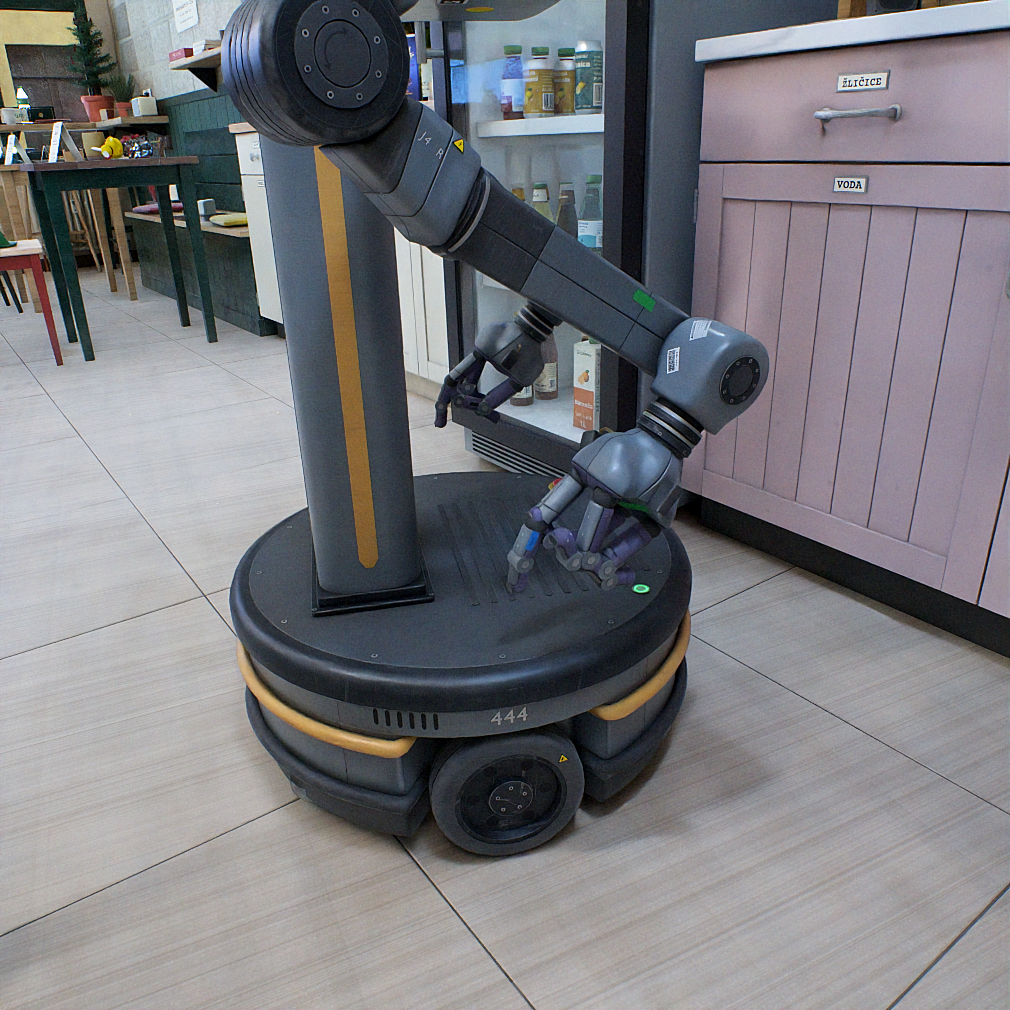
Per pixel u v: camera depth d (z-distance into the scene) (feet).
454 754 2.891
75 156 10.410
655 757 3.581
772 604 4.725
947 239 3.693
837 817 3.226
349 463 2.907
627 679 3.013
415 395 8.901
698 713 3.848
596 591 3.195
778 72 4.130
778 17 4.868
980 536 3.902
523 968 2.673
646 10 4.304
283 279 2.678
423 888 2.976
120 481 6.813
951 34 3.424
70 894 2.985
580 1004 2.553
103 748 3.731
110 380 9.922
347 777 3.003
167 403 8.913
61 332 12.809
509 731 2.833
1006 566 3.836
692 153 4.805
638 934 2.776
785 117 4.165
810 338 4.406
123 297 15.819
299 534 3.745
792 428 4.651
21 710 4.005
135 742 3.765
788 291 4.442
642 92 4.456
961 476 3.924
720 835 3.164
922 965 2.629
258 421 8.213
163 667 4.316
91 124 18.781
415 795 2.956
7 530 5.967
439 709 2.720
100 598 5.005
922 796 3.312
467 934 2.795
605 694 2.955
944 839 3.103
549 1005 2.553
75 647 4.516
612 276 2.401
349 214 2.591
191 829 3.266
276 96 1.698
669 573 3.315
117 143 10.619
